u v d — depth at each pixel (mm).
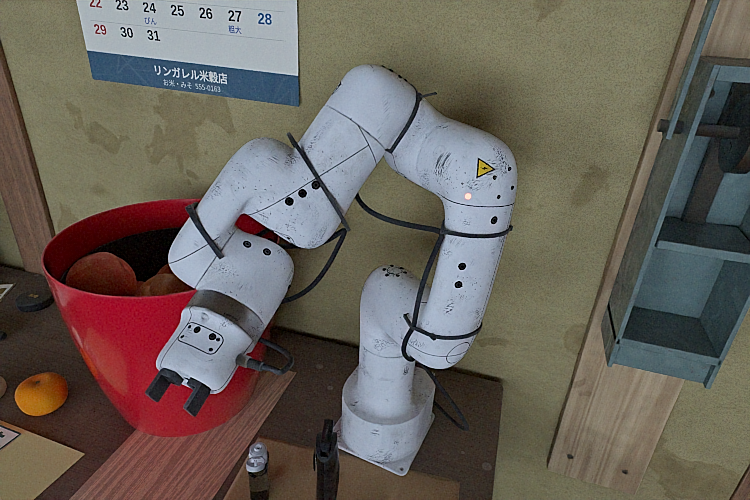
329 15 716
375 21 702
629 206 690
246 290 485
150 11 788
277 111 802
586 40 640
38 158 990
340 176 492
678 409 828
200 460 710
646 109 654
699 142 629
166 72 826
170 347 464
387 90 487
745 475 840
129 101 874
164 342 613
